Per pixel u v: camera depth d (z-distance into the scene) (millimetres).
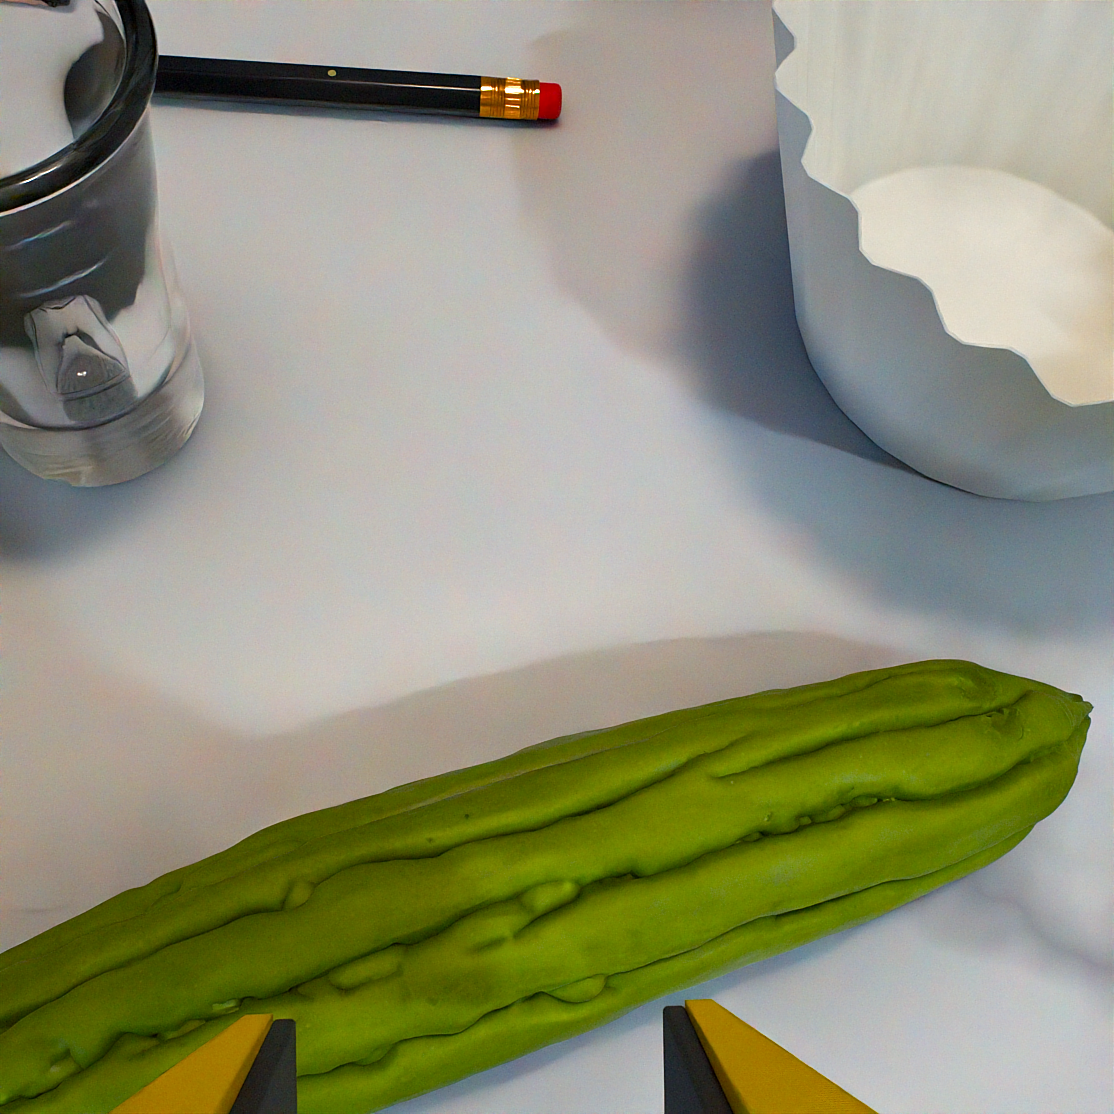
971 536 204
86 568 184
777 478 204
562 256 218
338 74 220
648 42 242
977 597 200
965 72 221
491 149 226
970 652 195
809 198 161
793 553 199
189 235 211
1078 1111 168
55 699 175
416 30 236
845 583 198
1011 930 178
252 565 187
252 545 189
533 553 194
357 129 225
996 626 198
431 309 210
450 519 194
